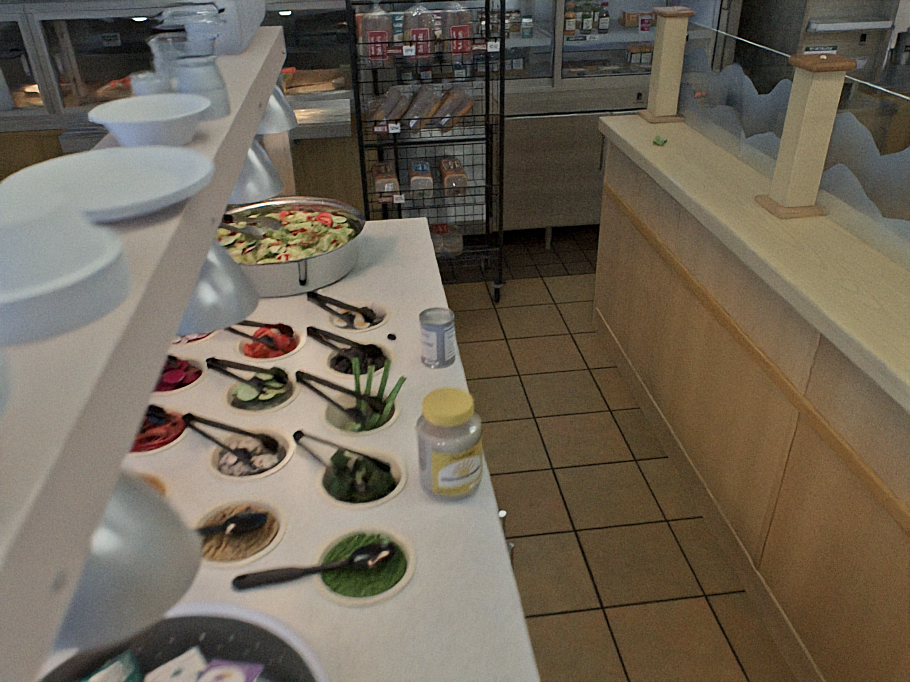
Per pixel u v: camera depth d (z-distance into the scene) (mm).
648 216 2747
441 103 3270
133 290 654
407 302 1889
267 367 1641
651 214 2715
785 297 1785
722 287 2200
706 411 2383
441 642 1024
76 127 3457
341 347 1706
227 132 1109
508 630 1038
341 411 1482
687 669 1980
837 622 1753
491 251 3932
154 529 632
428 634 1036
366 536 1200
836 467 1706
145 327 652
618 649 2040
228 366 1620
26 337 580
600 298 3434
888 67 4188
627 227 2985
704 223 2191
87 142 3371
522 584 2238
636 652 2028
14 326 570
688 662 1998
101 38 5582
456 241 3687
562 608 2160
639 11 4039
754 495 2109
